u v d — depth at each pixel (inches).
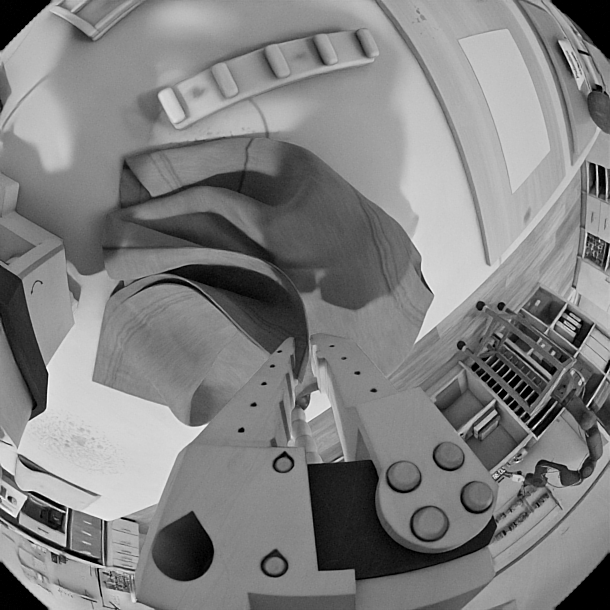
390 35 3.86
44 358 2.85
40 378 2.43
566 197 56.08
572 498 31.65
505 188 6.93
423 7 3.16
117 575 54.31
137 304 5.10
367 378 2.95
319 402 9.67
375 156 5.58
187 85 3.41
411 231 6.98
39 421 6.18
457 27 3.55
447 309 9.31
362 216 4.06
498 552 37.22
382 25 3.67
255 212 4.10
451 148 5.93
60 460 7.49
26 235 3.30
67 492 8.56
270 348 4.19
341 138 5.15
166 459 9.07
